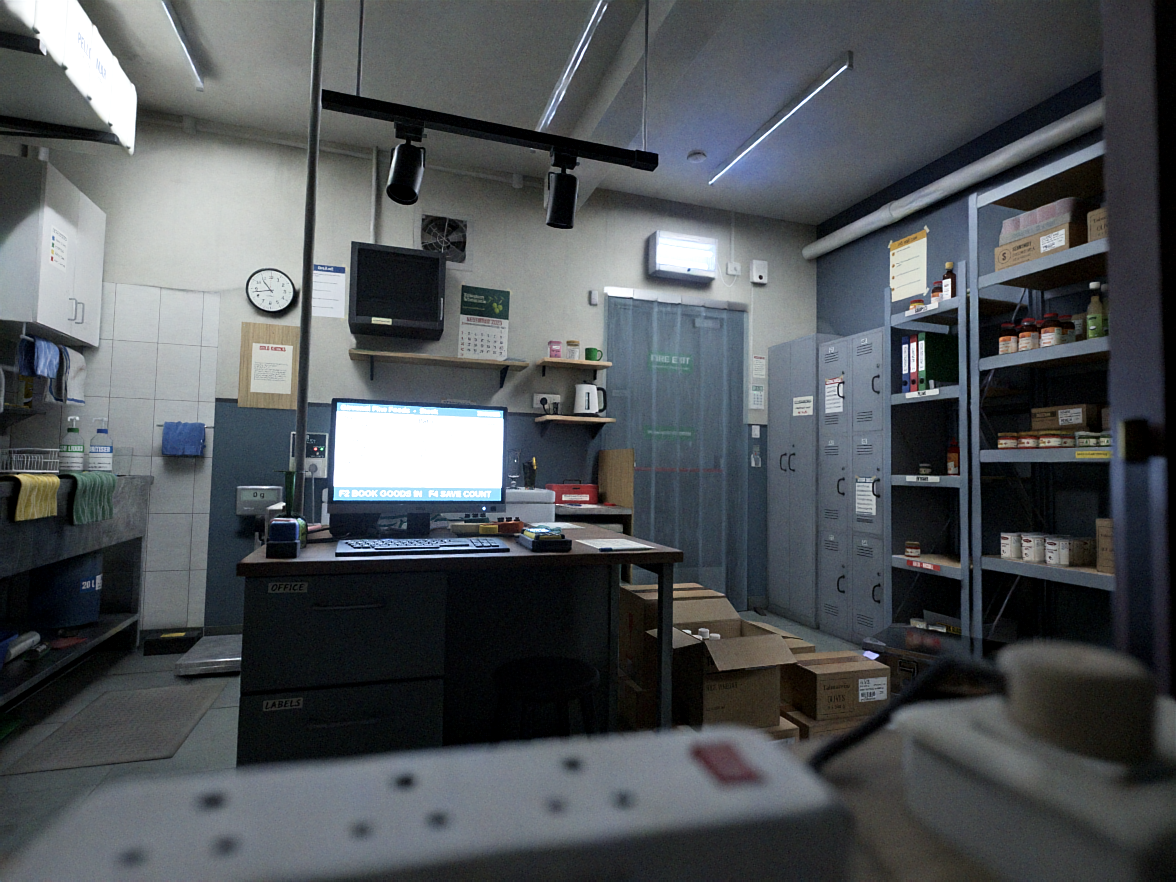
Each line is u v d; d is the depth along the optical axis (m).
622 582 3.505
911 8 2.483
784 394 4.259
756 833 0.164
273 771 0.184
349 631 1.288
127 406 3.224
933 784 0.222
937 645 2.292
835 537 3.734
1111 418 0.364
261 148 3.477
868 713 1.819
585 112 3.192
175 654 3.130
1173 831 0.160
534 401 3.876
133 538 3.209
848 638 3.616
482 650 1.762
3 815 1.692
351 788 0.176
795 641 2.258
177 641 3.141
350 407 1.561
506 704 1.628
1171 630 0.323
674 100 3.132
